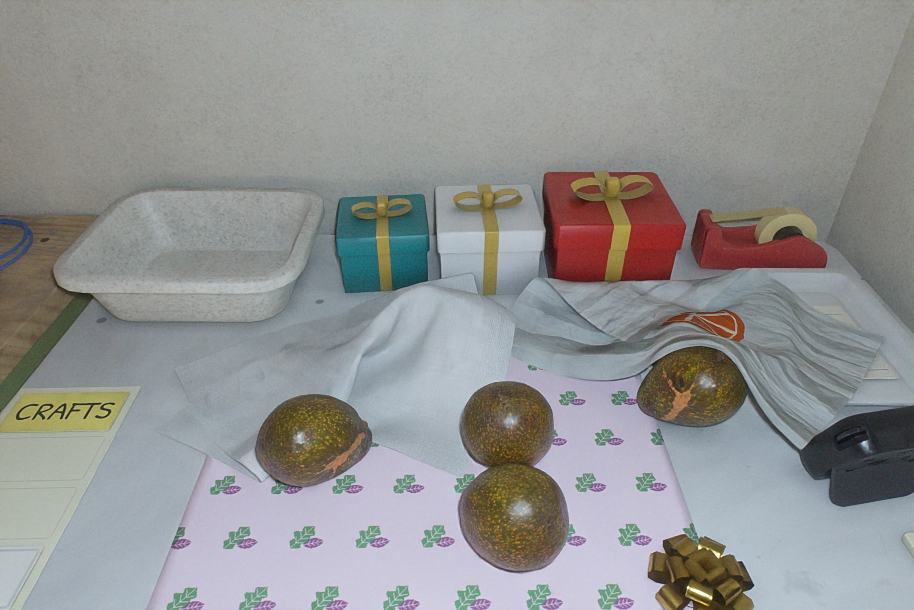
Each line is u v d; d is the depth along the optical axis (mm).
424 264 751
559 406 612
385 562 480
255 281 650
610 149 832
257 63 773
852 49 758
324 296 759
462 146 831
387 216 758
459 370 604
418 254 742
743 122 810
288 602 454
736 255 791
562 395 624
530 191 789
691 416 551
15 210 889
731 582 435
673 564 447
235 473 547
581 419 598
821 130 815
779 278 763
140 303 690
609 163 843
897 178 759
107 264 740
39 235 834
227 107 804
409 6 735
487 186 799
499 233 709
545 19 742
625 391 628
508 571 474
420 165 846
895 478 519
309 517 511
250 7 737
